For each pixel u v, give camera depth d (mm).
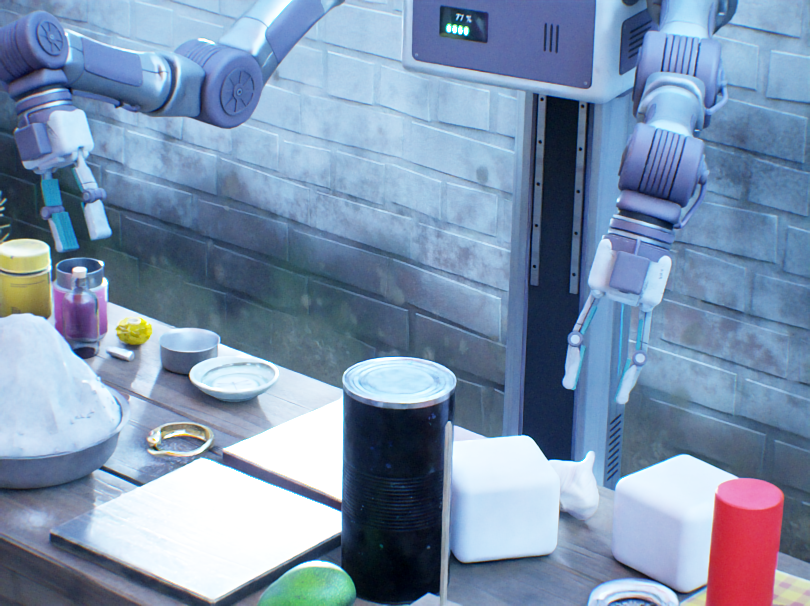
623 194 2224
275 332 4316
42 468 2246
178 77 2763
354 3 3971
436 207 3970
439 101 3901
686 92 2410
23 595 2214
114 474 2325
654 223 2214
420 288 4047
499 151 3845
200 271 4408
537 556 2180
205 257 4393
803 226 3495
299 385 2534
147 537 2160
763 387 3621
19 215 4724
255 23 2872
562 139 3117
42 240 4697
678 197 2216
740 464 3688
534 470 2146
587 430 3249
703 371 3691
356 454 2047
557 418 3262
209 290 4405
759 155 3512
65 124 2572
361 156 4057
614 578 2140
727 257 3602
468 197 3917
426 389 2041
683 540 2084
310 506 2228
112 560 2124
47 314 2687
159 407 2472
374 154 4036
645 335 2234
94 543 2147
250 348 4376
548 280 3198
